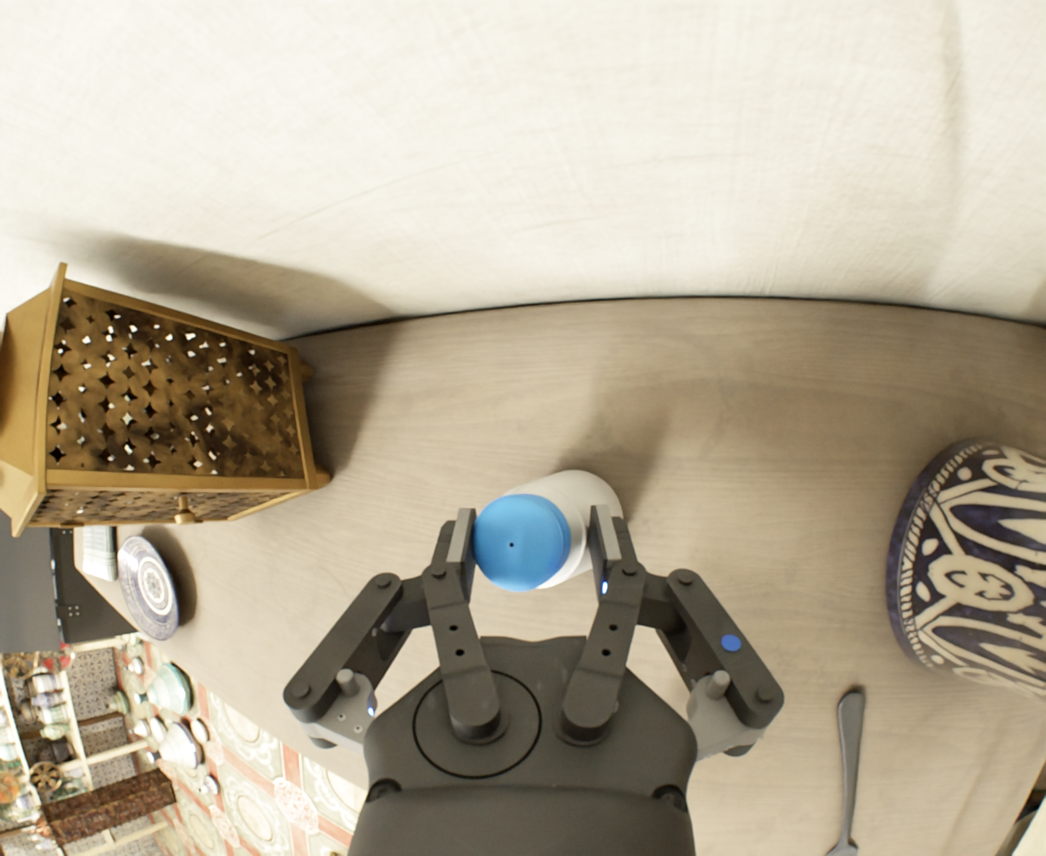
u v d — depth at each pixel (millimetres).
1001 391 119
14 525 199
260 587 397
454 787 61
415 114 120
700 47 73
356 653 119
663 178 136
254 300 306
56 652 1919
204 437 253
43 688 1799
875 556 165
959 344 137
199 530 460
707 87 86
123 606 595
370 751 90
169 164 135
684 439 229
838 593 174
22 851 1451
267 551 393
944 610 108
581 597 251
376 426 336
